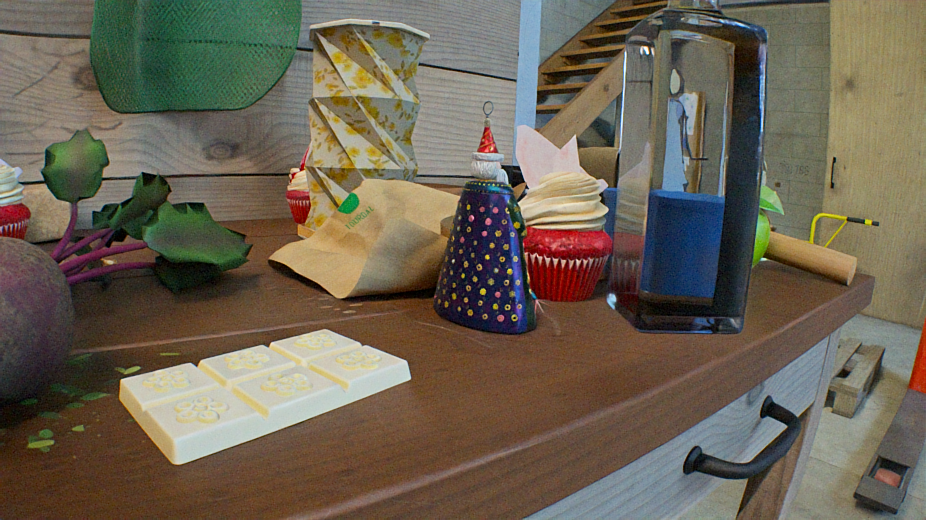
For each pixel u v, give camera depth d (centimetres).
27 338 13.9
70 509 10.6
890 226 333.2
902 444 149.6
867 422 184.5
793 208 409.0
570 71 431.2
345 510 13.1
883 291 340.7
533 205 34.5
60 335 15.5
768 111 417.8
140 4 53.0
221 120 64.3
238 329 25.8
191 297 30.7
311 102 52.6
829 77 367.6
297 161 72.1
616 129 453.8
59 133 51.5
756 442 40.9
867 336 304.8
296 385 17.9
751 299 38.2
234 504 12.3
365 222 41.3
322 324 27.7
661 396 22.0
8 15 45.2
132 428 15.1
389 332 27.2
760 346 28.7
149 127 58.6
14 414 14.3
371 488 13.9
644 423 21.5
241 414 15.7
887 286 337.9
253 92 66.2
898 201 326.3
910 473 131.7
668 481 30.9
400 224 30.4
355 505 13.2
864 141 343.6
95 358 20.0
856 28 333.6
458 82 86.0
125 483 12.2
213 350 22.7
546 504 18.4
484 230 28.0
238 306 29.7
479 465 15.8
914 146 311.5
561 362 24.3
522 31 92.0
